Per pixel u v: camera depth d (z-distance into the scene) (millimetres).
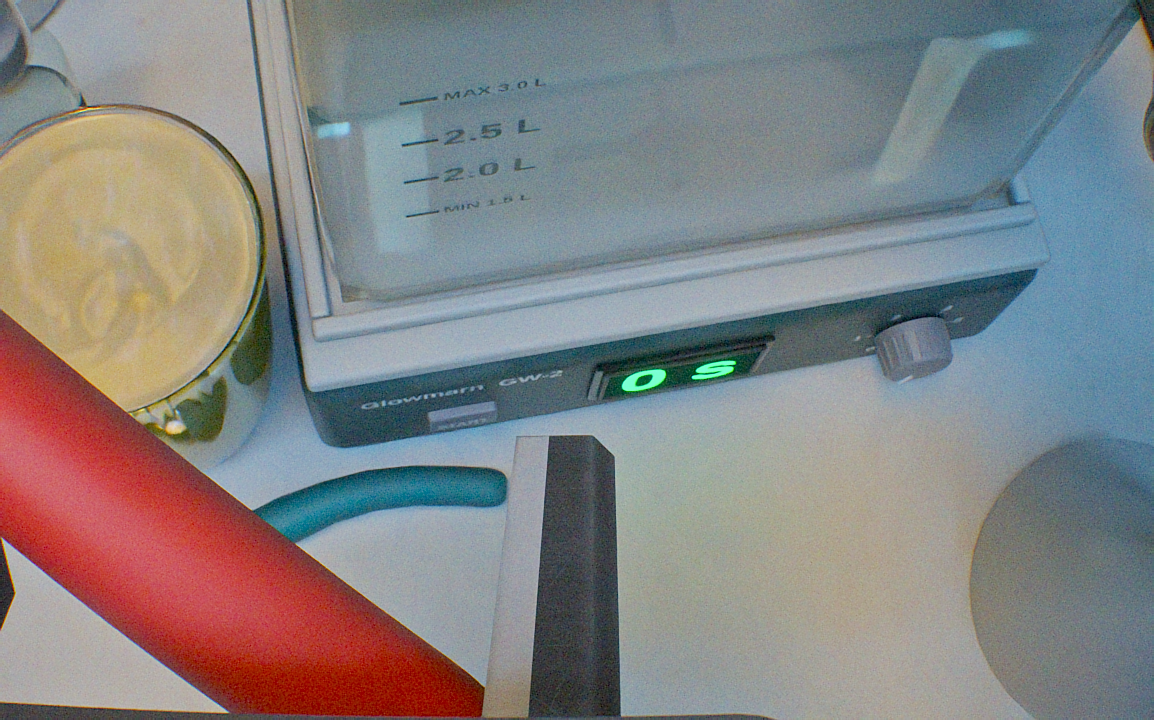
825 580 467
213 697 120
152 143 370
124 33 509
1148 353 500
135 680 441
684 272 409
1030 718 458
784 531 471
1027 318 500
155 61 506
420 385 413
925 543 473
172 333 355
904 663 461
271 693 118
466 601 457
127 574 113
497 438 474
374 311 399
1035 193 515
